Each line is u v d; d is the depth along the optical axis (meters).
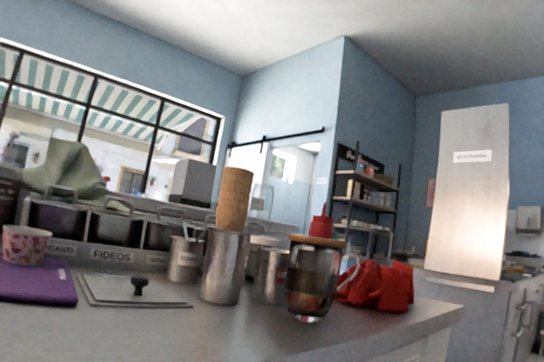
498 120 1.691
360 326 0.471
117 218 0.617
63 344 0.235
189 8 3.582
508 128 1.633
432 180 4.479
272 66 4.760
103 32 3.828
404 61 4.027
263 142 4.519
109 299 0.374
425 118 4.754
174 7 3.581
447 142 1.917
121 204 0.788
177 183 1.061
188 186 1.019
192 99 4.744
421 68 4.099
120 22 3.972
